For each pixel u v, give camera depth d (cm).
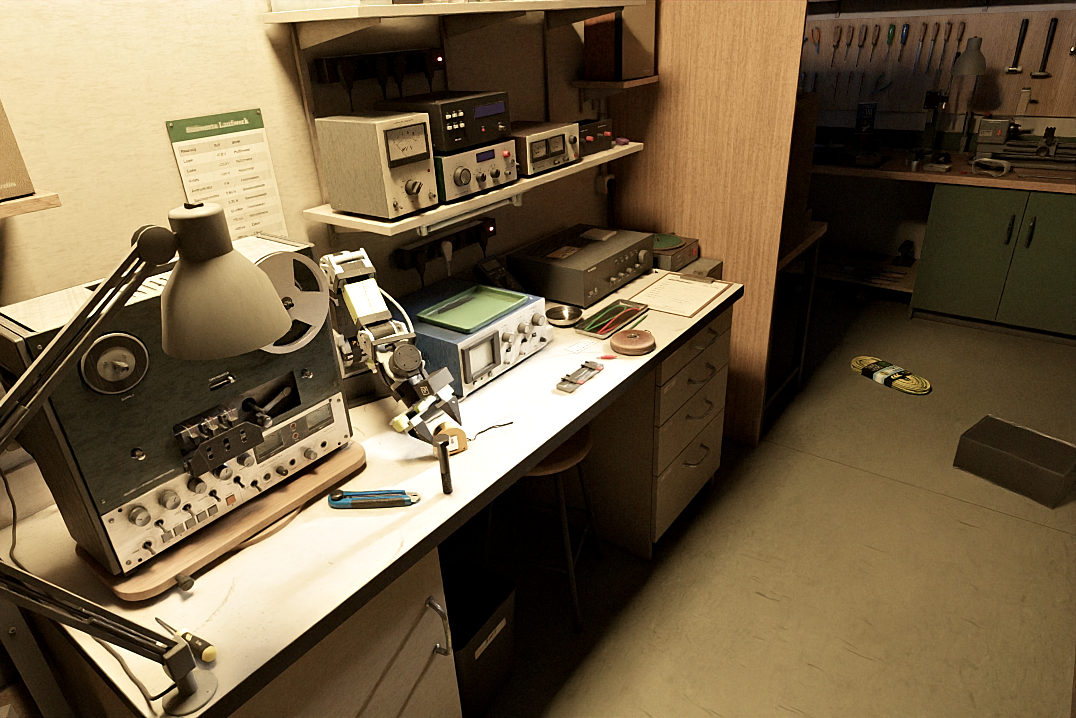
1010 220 329.4
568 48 232.0
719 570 218.2
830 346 355.3
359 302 141.7
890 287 383.3
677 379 201.5
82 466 99.6
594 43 228.2
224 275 79.2
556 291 211.9
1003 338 353.7
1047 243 327.1
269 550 119.1
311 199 166.3
